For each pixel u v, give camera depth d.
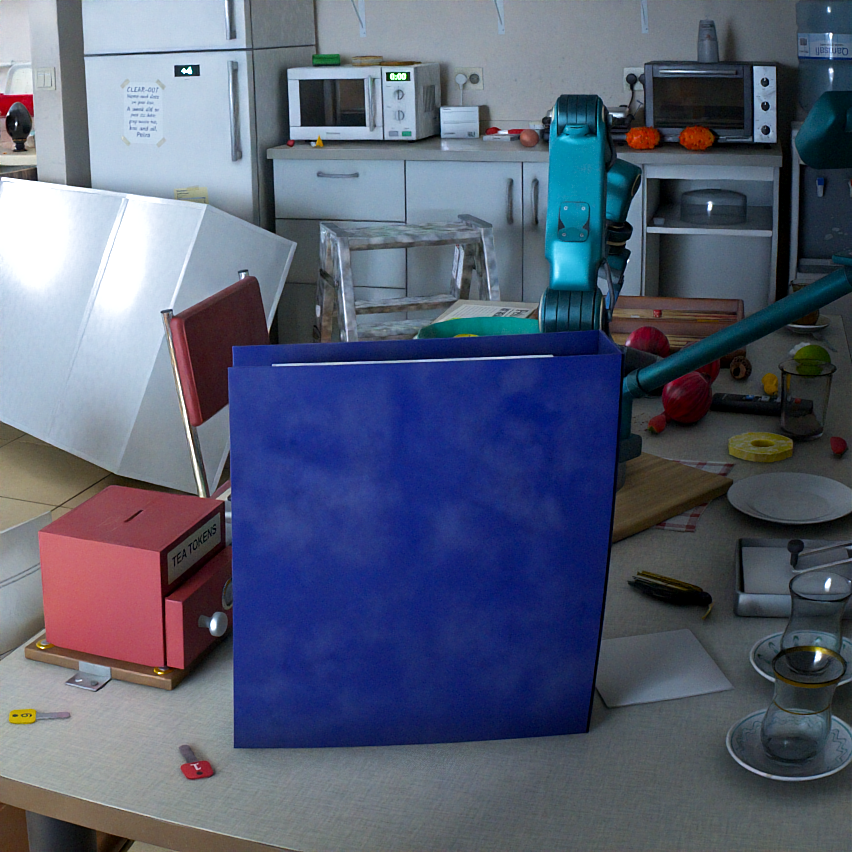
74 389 3.604
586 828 0.755
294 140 4.195
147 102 4.311
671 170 3.563
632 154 3.578
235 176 4.188
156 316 3.412
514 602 0.875
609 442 0.847
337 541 0.889
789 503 1.255
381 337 3.157
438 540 0.877
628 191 1.520
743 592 1.025
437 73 4.337
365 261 4.104
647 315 2.194
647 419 1.634
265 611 0.905
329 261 3.341
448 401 0.861
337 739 0.913
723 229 3.503
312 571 0.895
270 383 0.879
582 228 1.353
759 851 0.680
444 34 4.437
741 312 2.055
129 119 4.356
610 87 4.152
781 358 1.852
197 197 4.270
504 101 4.361
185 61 4.216
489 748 0.884
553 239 1.365
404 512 0.878
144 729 0.968
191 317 2.195
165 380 3.375
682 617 1.049
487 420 0.859
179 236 3.447
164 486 3.623
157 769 0.906
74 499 3.557
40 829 0.987
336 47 4.657
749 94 3.508
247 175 4.165
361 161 4.060
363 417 0.872
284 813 0.830
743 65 3.519
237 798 0.856
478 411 0.859
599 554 0.860
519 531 0.867
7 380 3.904
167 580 1.046
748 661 0.943
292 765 0.895
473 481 0.867
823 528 1.186
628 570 1.170
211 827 0.821
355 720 0.908
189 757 0.916
